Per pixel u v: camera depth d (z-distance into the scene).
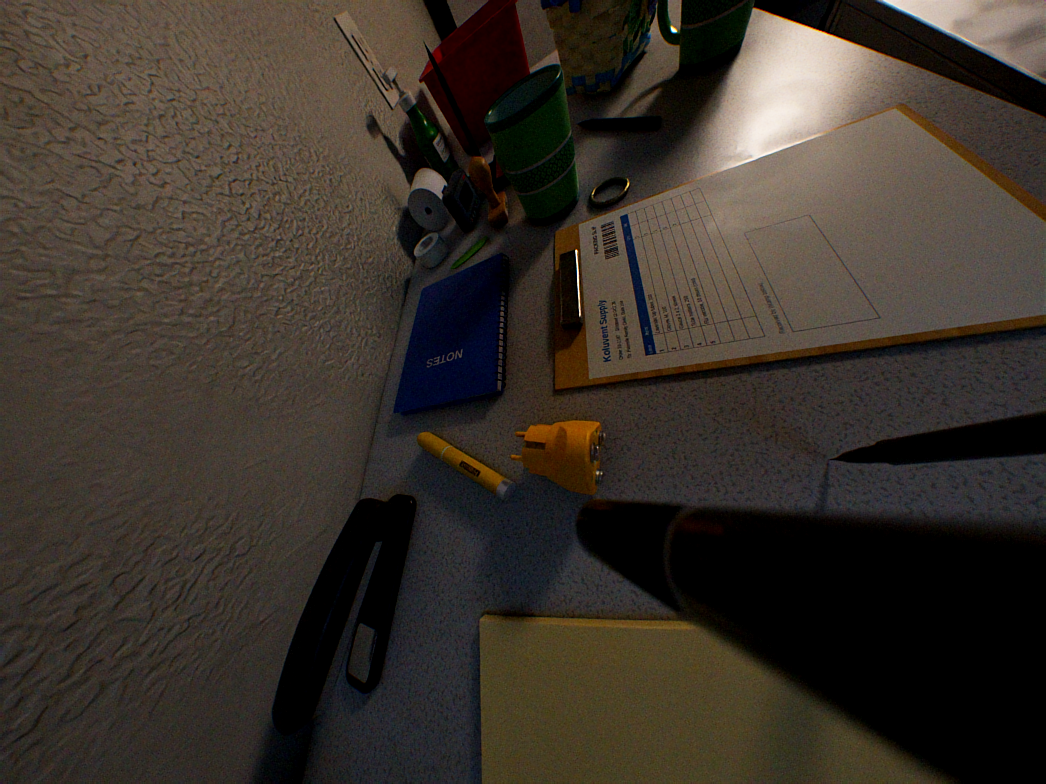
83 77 0.145
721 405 0.154
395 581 0.192
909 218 0.145
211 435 0.171
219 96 0.211
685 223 0.214
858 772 0.083
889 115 0.175
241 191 0.215
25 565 0.106
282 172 0.251
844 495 0.117
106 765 0.112
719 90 0.271
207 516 0.161
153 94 0.173
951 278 0.127
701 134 0.255
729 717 0.100
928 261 0.134
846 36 0.381
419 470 0.235
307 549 0.209
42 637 0.106
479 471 0.190
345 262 0.302
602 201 0.269
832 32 0.401
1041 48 0.219
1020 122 0.142
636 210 0.245
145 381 0.149
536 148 0.227
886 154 0.165
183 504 0.153
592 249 0.249
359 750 0.161
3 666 0.097
